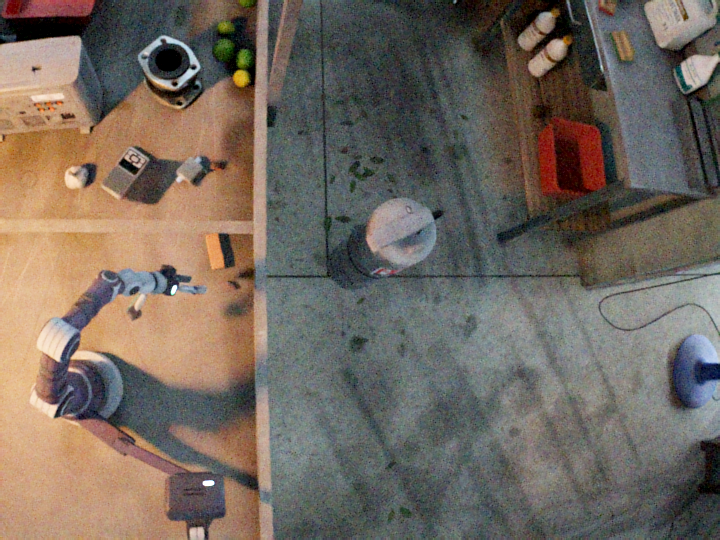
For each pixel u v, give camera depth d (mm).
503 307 2134
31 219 1125
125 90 1225
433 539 1909
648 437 2205
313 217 2017
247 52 1259
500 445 2033
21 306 1091
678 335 2338
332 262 1932
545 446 2076
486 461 2008
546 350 2148
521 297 2161
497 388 2069
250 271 1222
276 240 1971
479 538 1949
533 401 2096
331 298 1980
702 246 1544
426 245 1437
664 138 1433
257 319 1138
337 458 1885
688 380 2263
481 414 2036
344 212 2048
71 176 1121
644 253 1838
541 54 1950
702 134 1413
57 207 1145
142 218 1186
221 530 1107
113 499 1066
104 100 1209
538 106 1976
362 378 1956
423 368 2014
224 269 1209
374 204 2081
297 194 2018
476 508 1967
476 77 2298
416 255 1428
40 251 1120
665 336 2316
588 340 2205
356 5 2225
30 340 1084
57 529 1022
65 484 1047
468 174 2200
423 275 2080
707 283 2444
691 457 2254
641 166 1386
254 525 1125
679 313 2360
